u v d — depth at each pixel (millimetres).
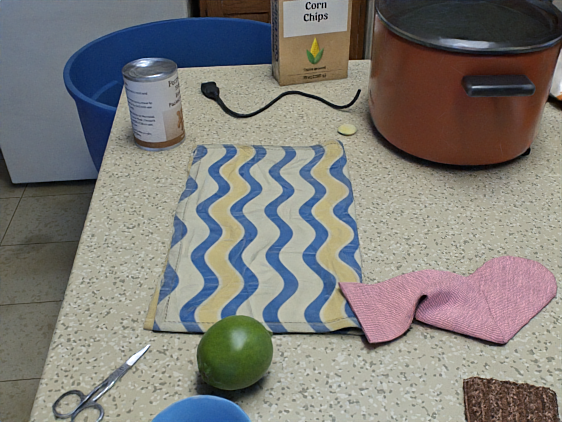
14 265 2043
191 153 853
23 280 1982
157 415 462
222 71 1090
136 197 770
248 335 504
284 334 581
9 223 2233
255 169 815
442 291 585
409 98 779
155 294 624
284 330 579
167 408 468
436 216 732
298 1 956
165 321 589
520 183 789
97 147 1400
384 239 697
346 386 532
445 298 591
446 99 747
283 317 592
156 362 555
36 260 2063
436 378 538
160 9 2019
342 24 999
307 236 697
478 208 745
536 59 718
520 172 811
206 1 2162
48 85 2141
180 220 721
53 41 2049
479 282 632
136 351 566
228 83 1048
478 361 553
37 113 2201
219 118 943
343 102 985
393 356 559
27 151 2290
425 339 575
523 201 756
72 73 1459
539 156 843
